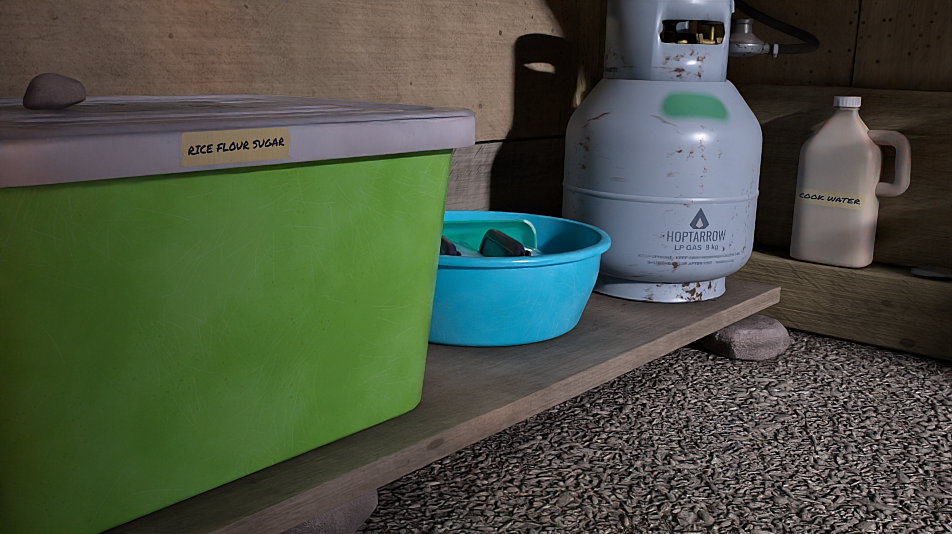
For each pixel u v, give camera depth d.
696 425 1.206
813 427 1.205
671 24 1.508
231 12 1.227
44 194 0.642
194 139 0.702
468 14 1.587
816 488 1.035
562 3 1.791
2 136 0.597
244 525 0.776
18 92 1.033
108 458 0.730
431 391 1.079
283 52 1.302
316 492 0.834
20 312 0.650
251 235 0.788
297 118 0.782
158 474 0.771
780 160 1.691
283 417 0.865
